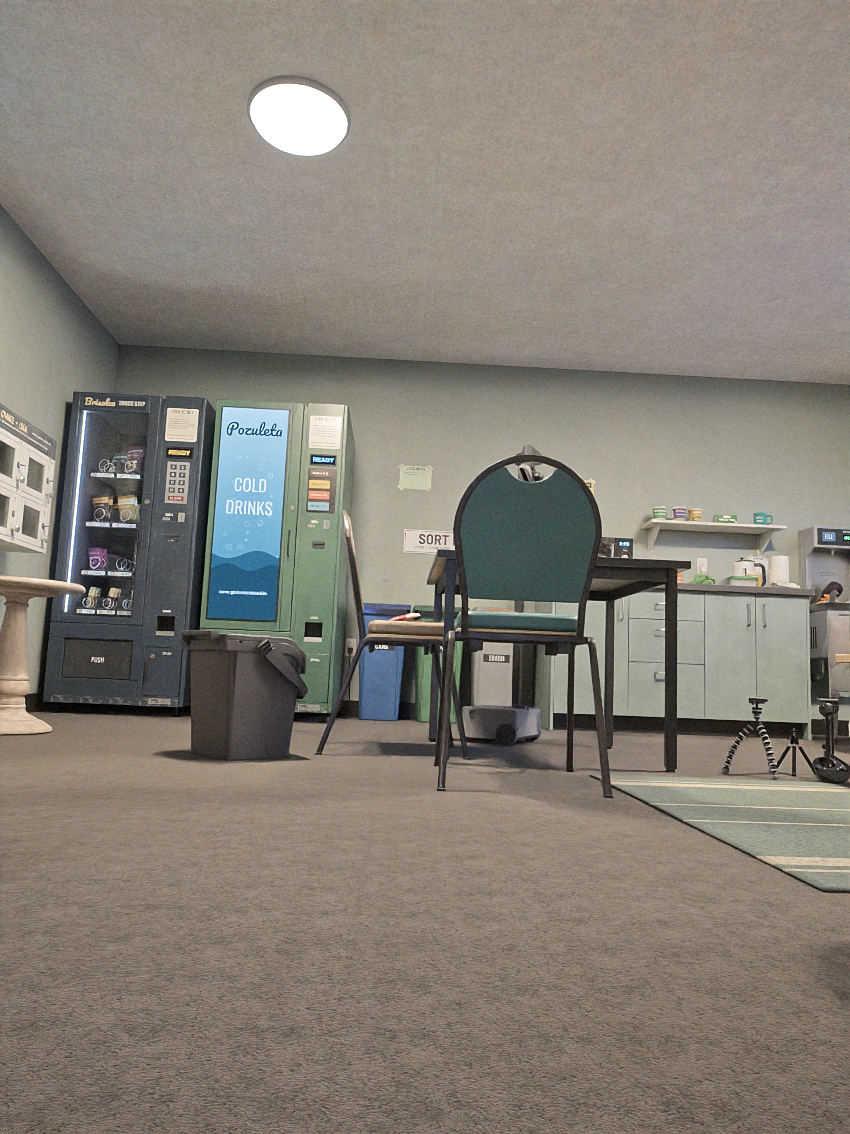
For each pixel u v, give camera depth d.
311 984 0.767
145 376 5.272
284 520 4.397
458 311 4.604
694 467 5.349
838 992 0.802
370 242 3.898
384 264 4.105
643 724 4.609
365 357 5.342
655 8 2.472
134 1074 0.587
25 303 3.983
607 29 2.560
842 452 5.404
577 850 1.409
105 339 5.049
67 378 4.513
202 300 4.600
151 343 5.257
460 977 0.800
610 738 3.471
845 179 3.264
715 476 5.347
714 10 2.471
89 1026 0.660
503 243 3.857
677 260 3.946
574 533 2.206
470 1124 0.540
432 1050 0.643
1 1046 0.621
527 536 2.207
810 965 0.876
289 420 4.463
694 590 4.647
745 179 3.291
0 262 3.724
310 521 4.402
